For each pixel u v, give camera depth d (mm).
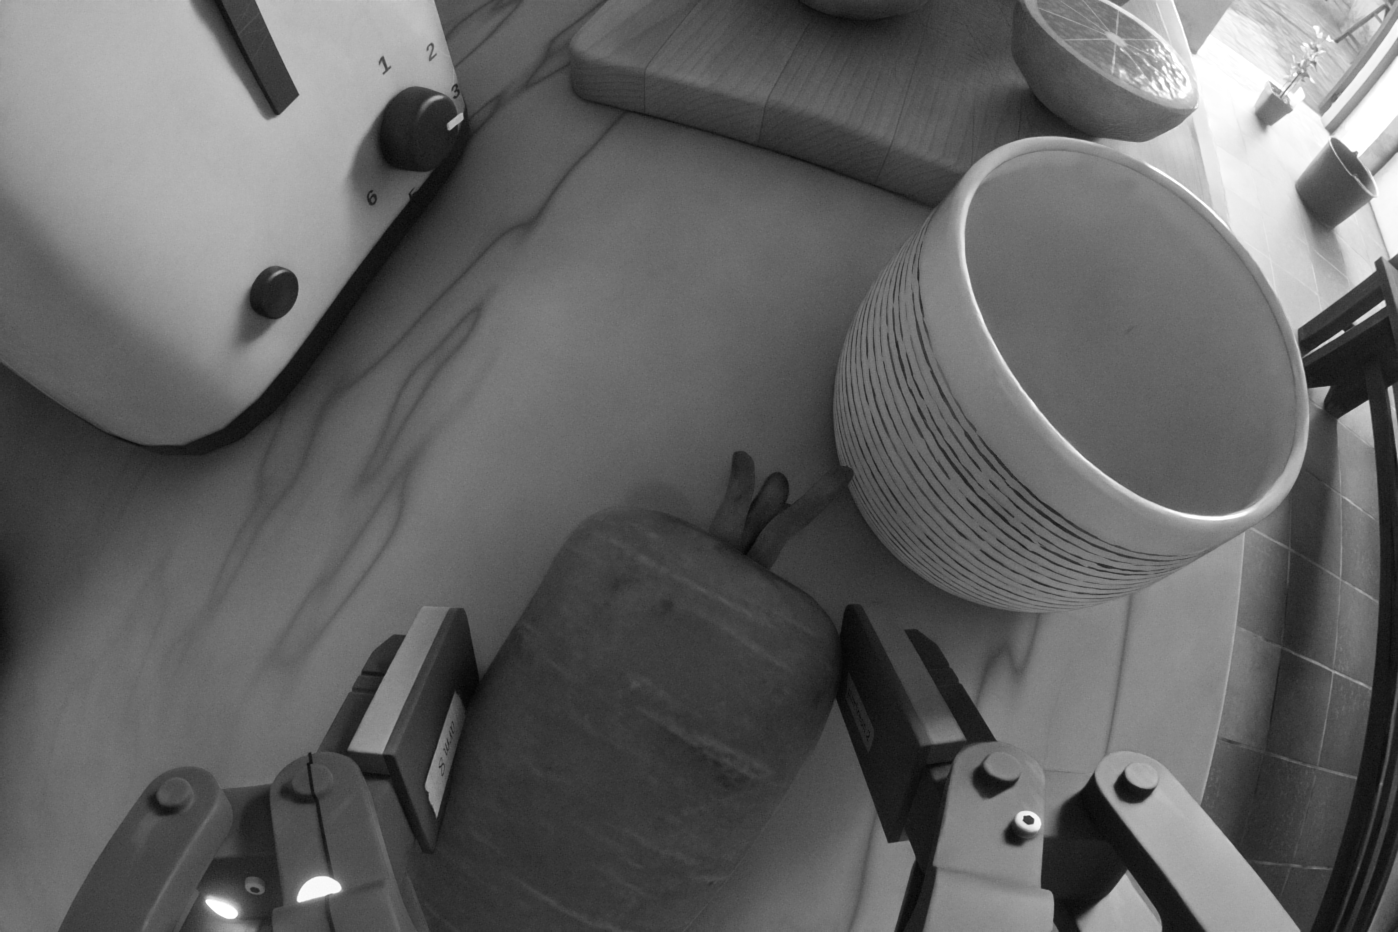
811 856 133
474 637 144
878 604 107
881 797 87
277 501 151
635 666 88
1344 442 1293
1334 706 1032
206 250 107
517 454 161
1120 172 113
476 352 170
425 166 152
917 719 80
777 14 203
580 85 200
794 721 94
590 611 93
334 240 144
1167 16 299
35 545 136
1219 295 116
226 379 130
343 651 140
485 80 210
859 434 127
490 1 230
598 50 188
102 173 74
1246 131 1762
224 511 148
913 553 128
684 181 197
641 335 176
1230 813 946
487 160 195
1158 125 165
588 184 194
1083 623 157
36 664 123
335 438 158
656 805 83
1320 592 1130
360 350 168
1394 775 806
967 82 199
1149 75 162
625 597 93
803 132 191
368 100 132
